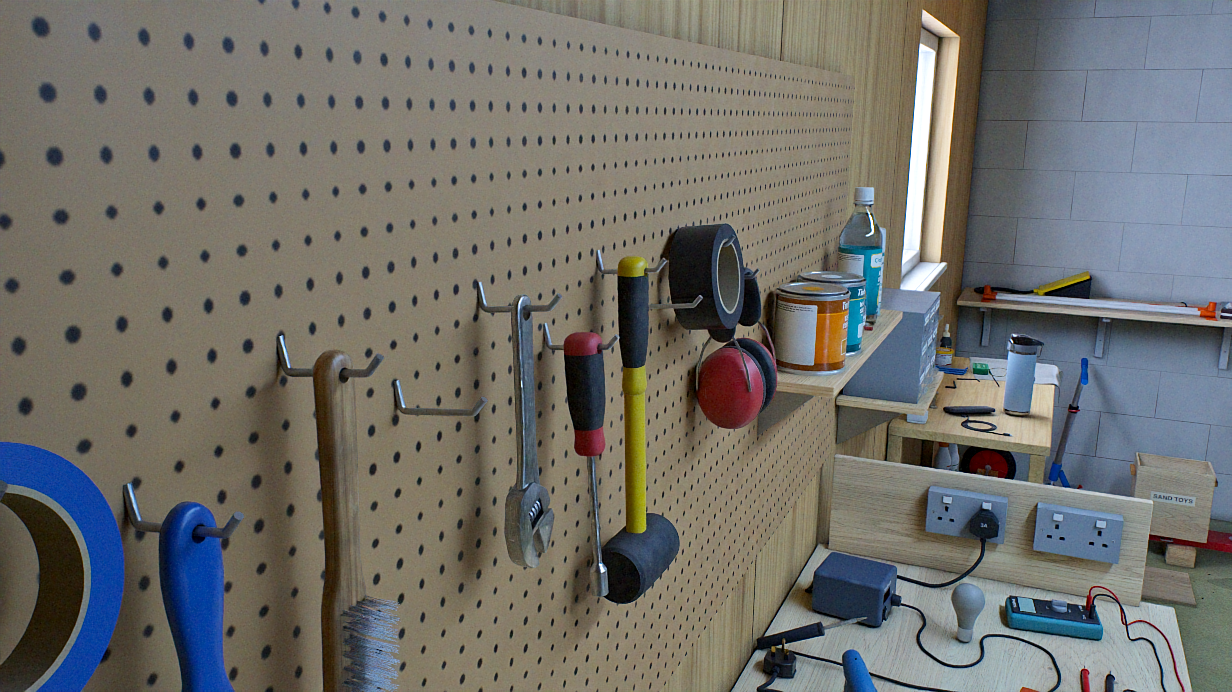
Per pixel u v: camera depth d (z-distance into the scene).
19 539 0.430
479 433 0.772
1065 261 4.808
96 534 0.402
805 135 1.631
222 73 0.505
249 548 0.556
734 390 1.180
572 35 0.847
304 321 0.578
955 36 3.778
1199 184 4.534
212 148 0.503
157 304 0.482
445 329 0.713
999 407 3.278
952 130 3.902
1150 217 4.634
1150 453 4.820
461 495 0.756
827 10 1.797
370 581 0.662
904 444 3.511
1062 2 4.612
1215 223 4.538
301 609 0.601
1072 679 1.693
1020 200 4.836
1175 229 4.603
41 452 0.382
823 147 1.760
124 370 0.469
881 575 1.866
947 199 3.996
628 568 0.929
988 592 1.996
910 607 1.904
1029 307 4.515
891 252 2.788
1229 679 3.407
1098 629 1.811
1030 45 4.696
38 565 0.439
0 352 0.413
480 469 0.778
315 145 0.572
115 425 0.467
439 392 0.714
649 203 1.043
